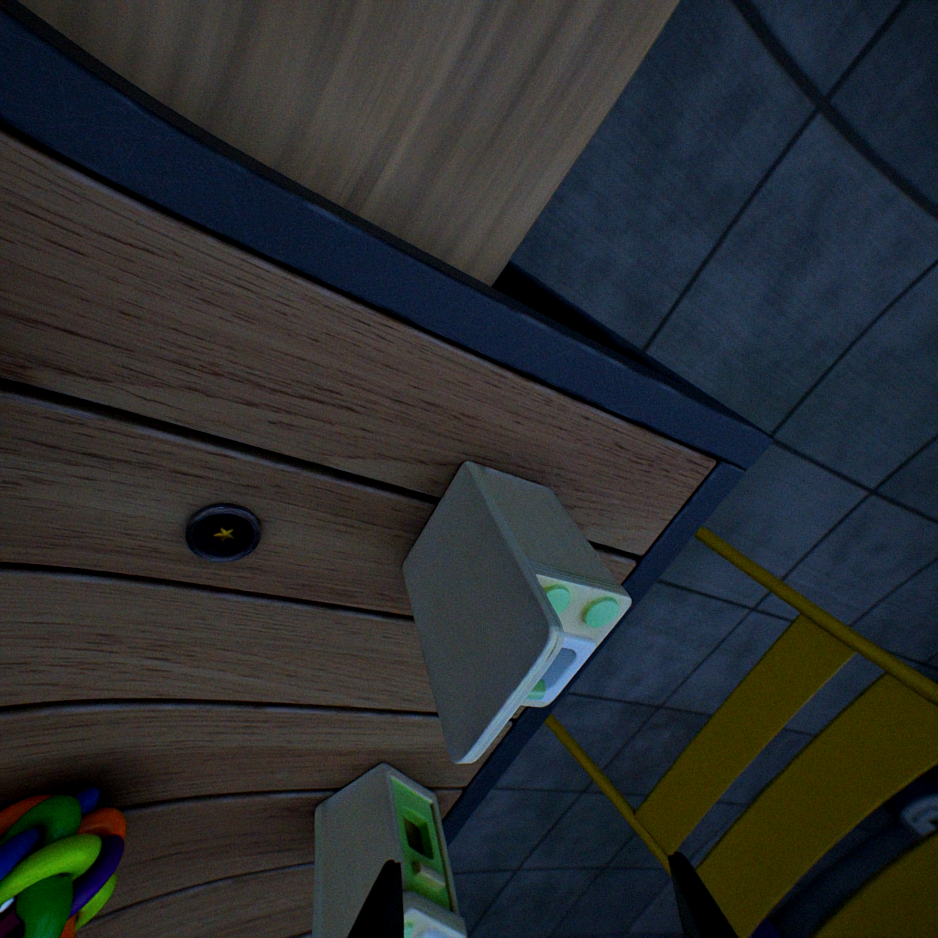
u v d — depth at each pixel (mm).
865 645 609
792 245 1170
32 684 315
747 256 1152
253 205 223
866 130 1089
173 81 254
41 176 205
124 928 447
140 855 414
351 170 287
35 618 294
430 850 448
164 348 241
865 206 1172
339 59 264
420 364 278
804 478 1586
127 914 441
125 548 286
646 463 359
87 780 363
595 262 1063
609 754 2133
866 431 1548
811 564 1826
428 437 302
